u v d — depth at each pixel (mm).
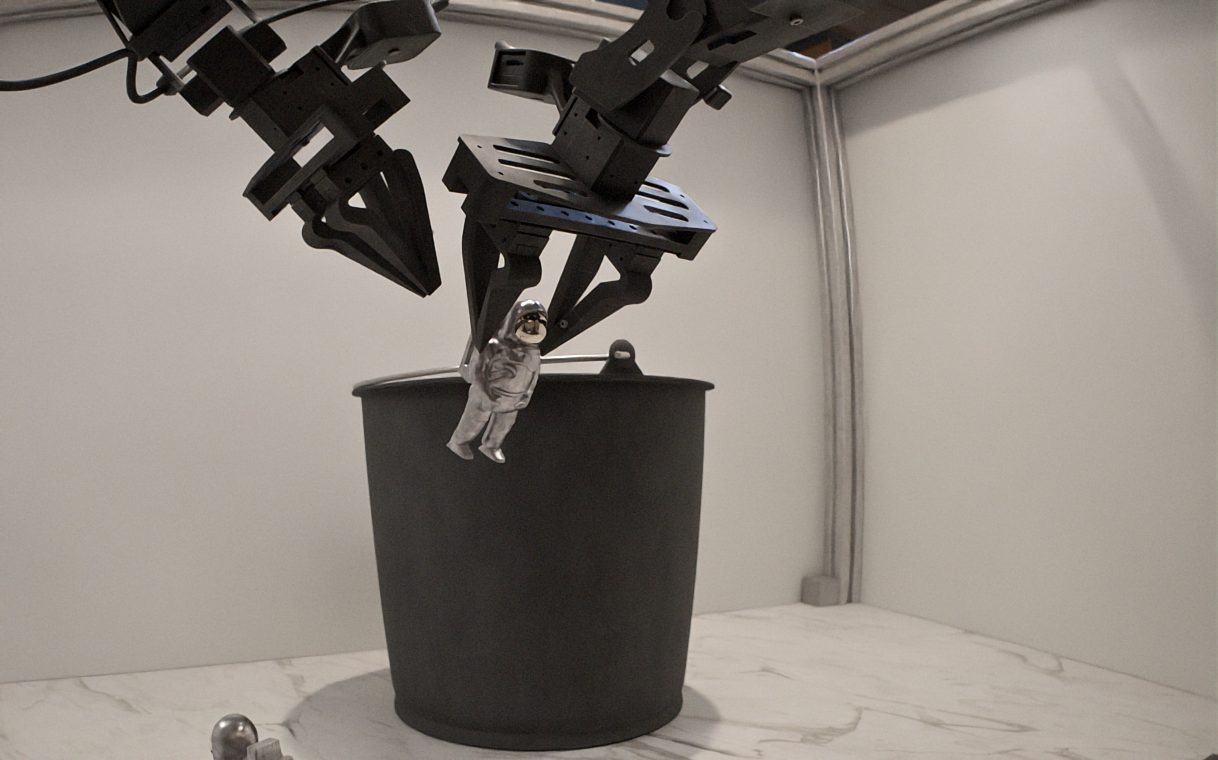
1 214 709
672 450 587
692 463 613
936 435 921
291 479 859
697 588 1040
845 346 1016
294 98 370
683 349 982
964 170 792
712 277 980
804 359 1044
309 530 874
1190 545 593
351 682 795
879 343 994
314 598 887
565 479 558
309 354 844
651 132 344
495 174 337
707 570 1041
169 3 305
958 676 725
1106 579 698
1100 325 663
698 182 954
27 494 771
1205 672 580
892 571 1022
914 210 886
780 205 998
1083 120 611
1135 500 654
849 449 1041
